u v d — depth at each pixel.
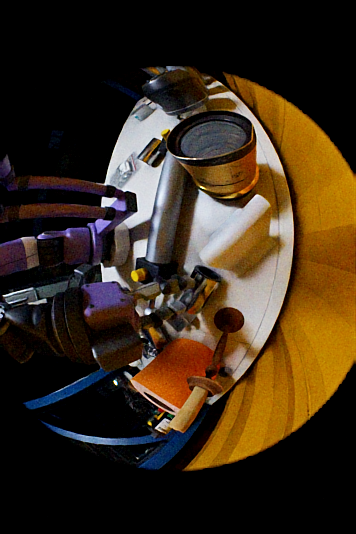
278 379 0.116
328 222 0.055
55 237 0.149
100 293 0.075
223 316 0.178
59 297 0.053
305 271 0.175
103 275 0.437
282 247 0.118
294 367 0.075
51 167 2.808
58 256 0.168
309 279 0.152
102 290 0.079
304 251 0.172
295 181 0.146
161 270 0.178
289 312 0.191
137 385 0.138
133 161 0.239
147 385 0.119
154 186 0.223
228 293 0.178
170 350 0.213
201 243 0.191
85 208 0.105
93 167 2.137
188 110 0.084
